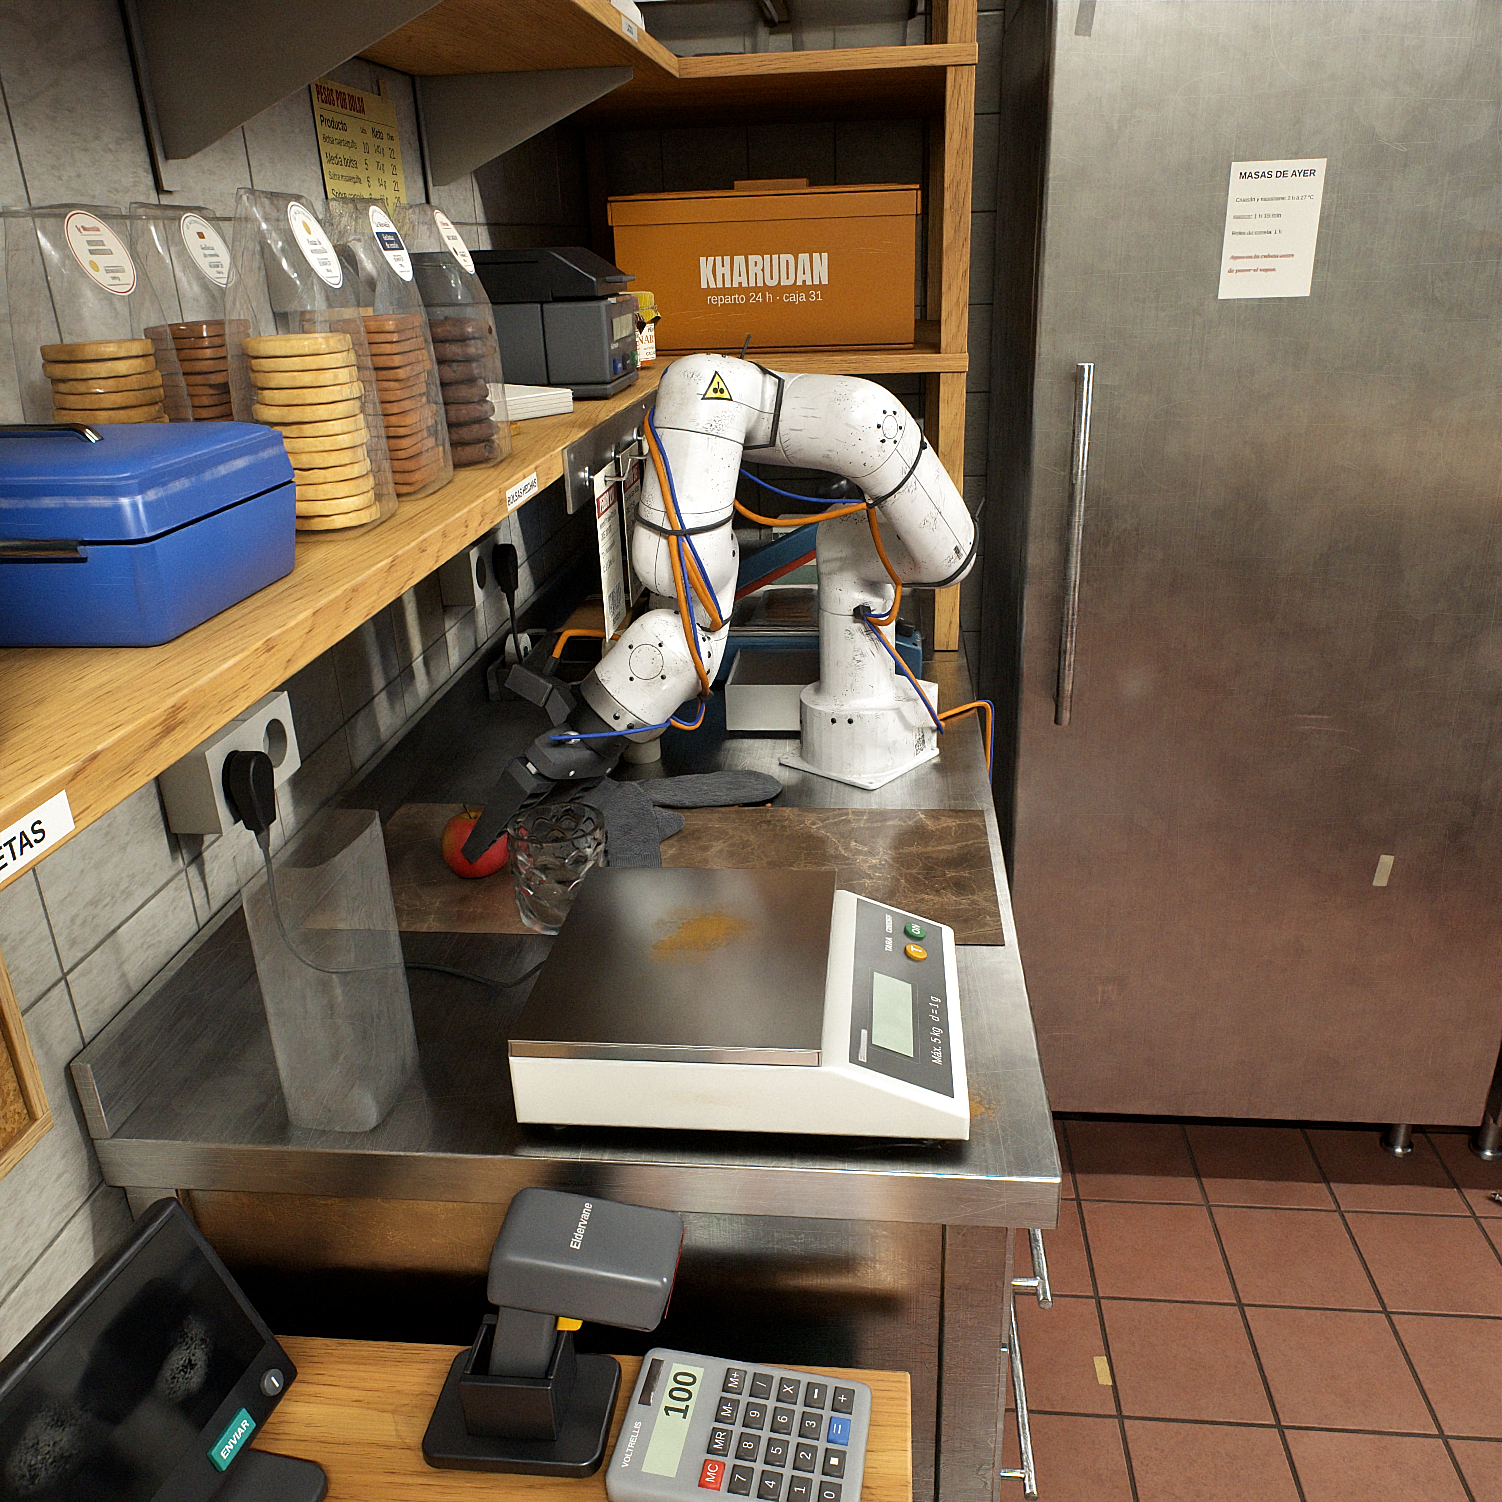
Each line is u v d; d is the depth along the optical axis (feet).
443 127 4.579
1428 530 5.189
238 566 1.801
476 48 3.931
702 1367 2.589
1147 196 4.818
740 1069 2.546
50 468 1.560
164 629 1.630
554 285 3.891
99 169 2.733
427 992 3.197
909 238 5.205
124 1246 2.228
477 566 4.959
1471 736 5.506
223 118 2.897
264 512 1.858
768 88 5.274
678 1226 2.381
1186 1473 5.106
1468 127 4.625
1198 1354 5.639
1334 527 5.222
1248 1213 6.429
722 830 4.004
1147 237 4.872
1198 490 5.219
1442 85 4.583
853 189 5.152
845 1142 2.615
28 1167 2.529
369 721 4.178
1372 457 5.101
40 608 1.614
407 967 3.306
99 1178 2.757
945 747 4.594
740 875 3.195
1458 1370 5.516
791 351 5.438
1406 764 5.584
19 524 1.563
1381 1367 5.543
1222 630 5.435
